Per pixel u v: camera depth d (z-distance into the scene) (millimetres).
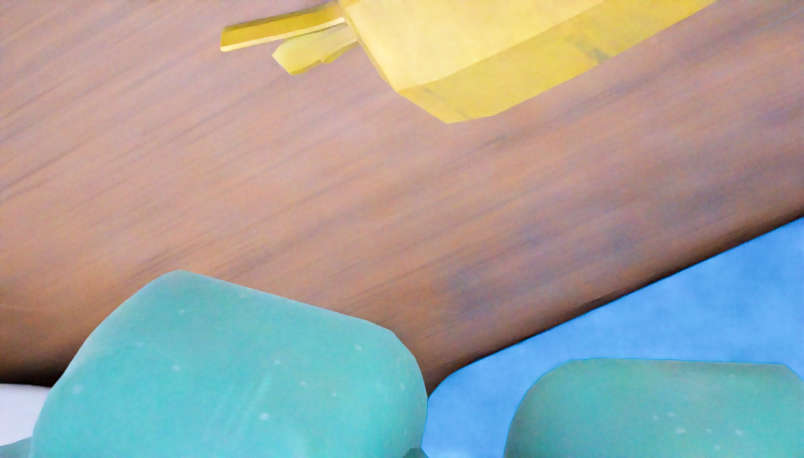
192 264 316
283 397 86
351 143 290
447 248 310
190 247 313
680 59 273
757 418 90
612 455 88
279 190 300
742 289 297
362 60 276
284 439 85
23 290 324
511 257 311
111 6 269
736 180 293
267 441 85
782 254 295
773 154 288
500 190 297
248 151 293
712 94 278
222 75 280
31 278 321
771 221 300
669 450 87
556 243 307
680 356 299
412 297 321
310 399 87
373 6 226
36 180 301
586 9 222
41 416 87
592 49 230
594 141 287
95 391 87
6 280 322
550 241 307
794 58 271
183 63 278
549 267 312
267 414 86
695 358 296
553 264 312
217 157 294
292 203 302
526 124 285
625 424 89
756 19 266
